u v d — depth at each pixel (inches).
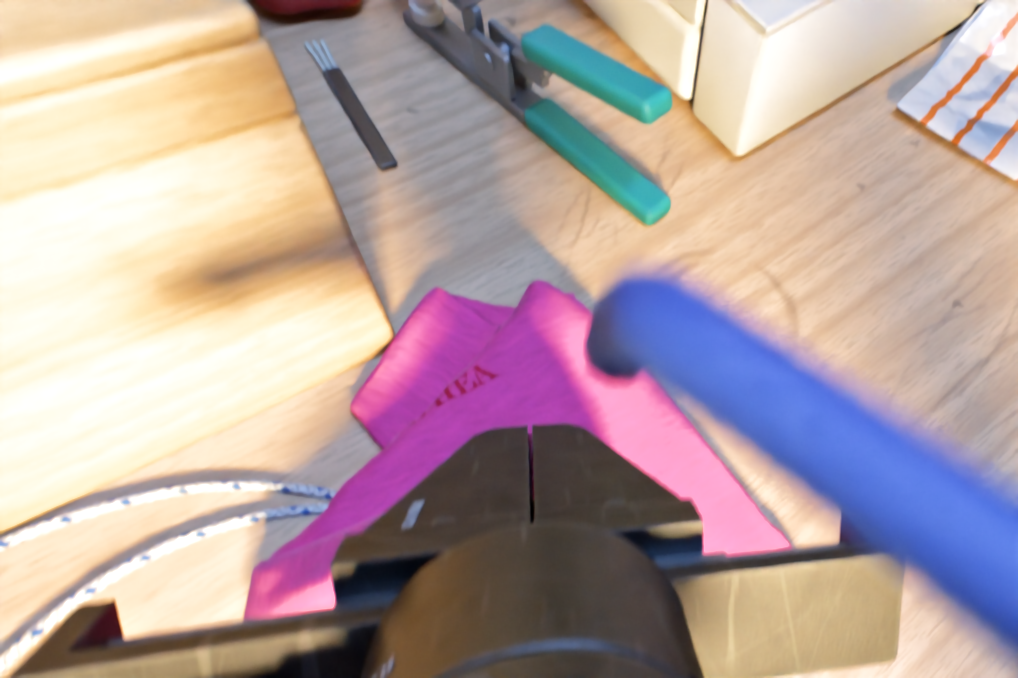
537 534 5.33
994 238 15.86
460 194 14.38
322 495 11.33
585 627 4.40
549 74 14.25
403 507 7.15
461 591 4.82
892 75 17.63
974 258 15.54
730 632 6.19
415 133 14.85
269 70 8.17
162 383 10.37
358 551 5.88
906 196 16.05
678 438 12.27
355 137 14.59
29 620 10.40
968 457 13.43
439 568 5.23
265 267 9.93
